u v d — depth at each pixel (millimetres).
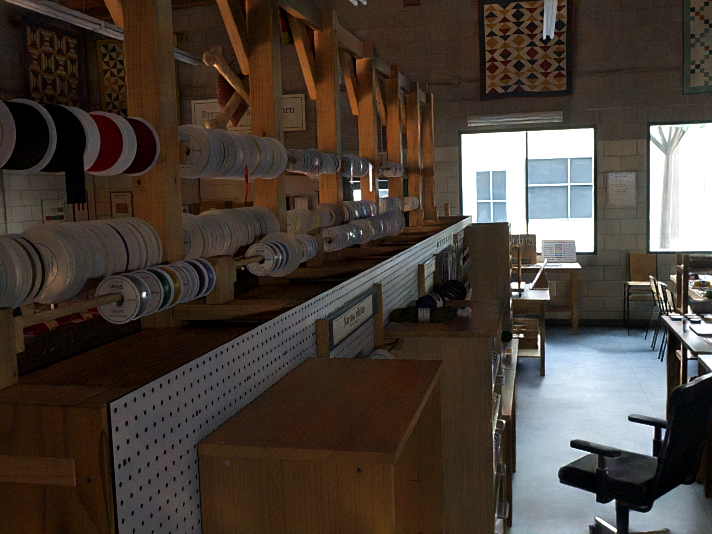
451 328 2726
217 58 2660
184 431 1209
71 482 998
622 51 9758
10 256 1265
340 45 3810
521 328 8679
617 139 9884
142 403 1081
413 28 10324
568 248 10084
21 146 1266
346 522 1205
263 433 1292
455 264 4897
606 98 9860
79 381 1360
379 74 4833
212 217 2159
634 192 9891
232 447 1236
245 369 1465
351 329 2236
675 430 3453
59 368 1469
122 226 1661
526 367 8057
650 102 9746
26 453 1012
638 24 9683
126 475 1037
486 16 9974
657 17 9624
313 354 1914
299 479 1216
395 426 1308
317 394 1528
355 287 2362
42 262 1360
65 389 1079
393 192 5103
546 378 7579
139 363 1491
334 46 3421
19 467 1014
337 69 3470
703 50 9433
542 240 10209
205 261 1749
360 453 1188
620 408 6502
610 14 9745
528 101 10084
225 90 2746
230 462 1240
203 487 1256
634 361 8166
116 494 1012
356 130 10643
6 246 1275
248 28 2620
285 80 10801
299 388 1578
